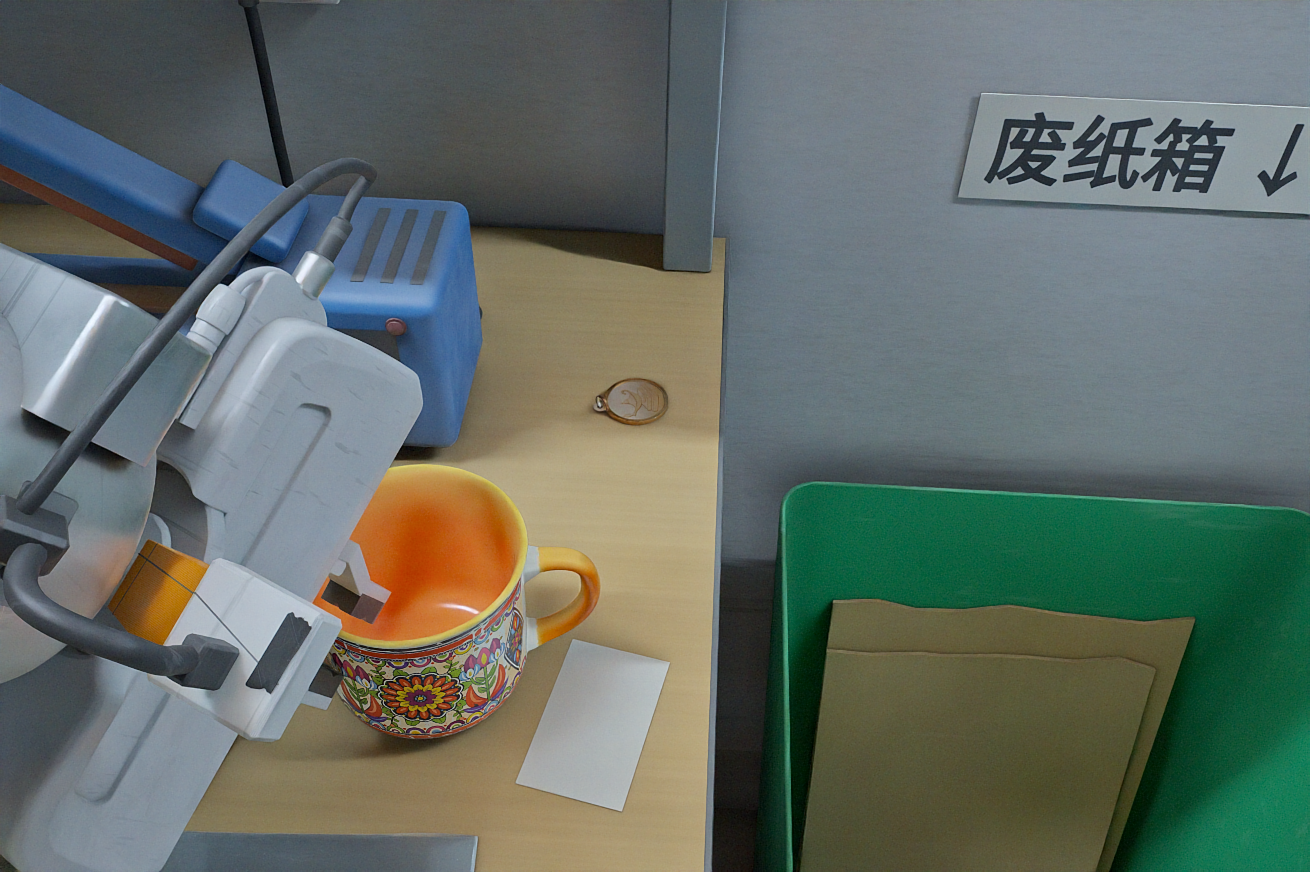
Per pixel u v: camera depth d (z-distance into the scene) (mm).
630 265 739
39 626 259
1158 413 853
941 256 769
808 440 893
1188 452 878
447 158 740
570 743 501
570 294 718
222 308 369
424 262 563
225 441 371
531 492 602
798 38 671
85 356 292
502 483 607
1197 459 882
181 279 622
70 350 292
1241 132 693
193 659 287
